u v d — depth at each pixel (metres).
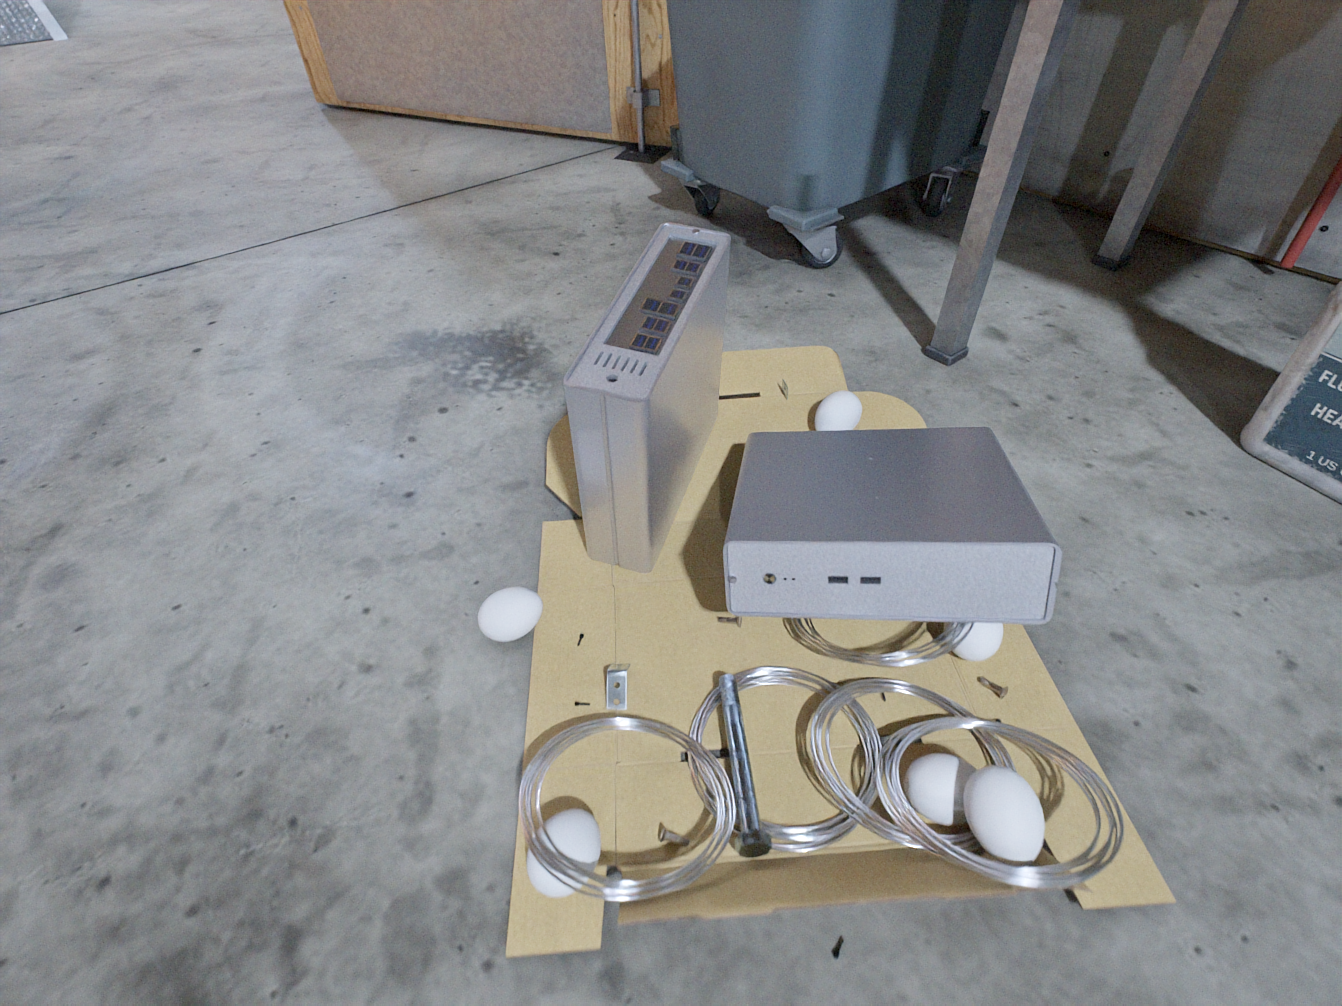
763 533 0.542
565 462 0.764
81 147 1.617
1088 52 1.130
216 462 0.826
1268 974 0.447
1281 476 0.757
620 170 1.448
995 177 0.773
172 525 0.754
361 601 0.674
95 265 1.197
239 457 0.831
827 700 0.558
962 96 1.094
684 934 0.468
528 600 0.614
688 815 0.513
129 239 1.267
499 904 0.485
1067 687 0.588
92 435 0.869
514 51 1.504
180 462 0.828
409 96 1.669
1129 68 1.098
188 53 2.219
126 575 0.707
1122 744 0.552
